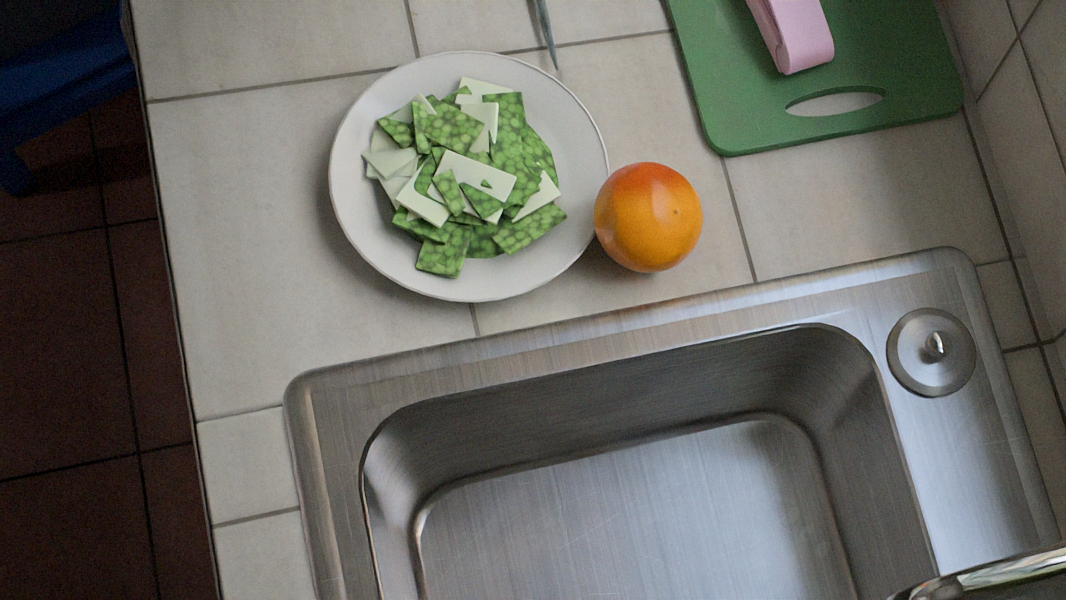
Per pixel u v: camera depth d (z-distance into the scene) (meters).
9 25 1.505
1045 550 0.724
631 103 0.975
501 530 1.038
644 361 0.921
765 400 1.085
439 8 0.967
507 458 1.033
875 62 1.016
